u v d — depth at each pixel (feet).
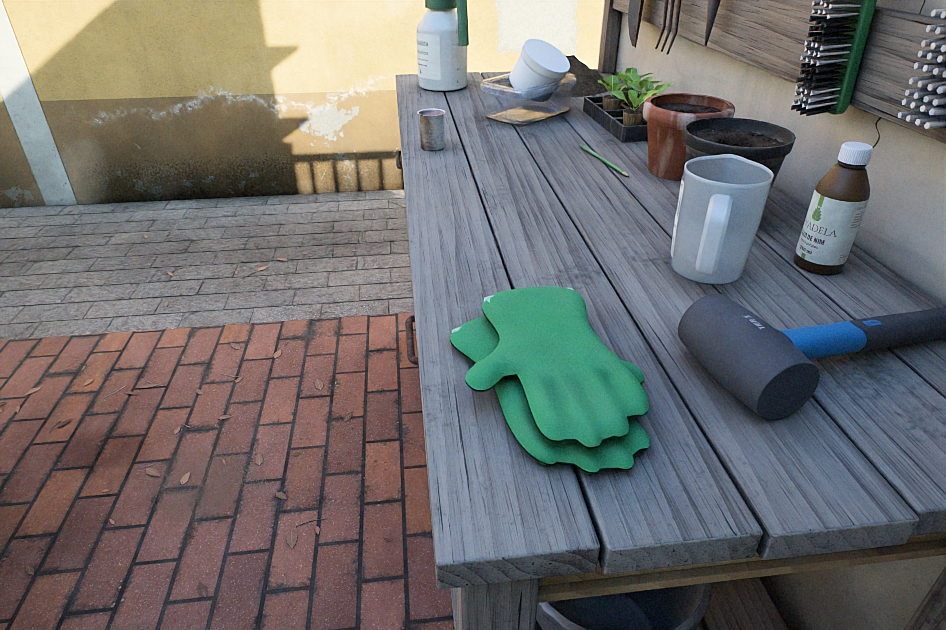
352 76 9.513
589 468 1.539
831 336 1.865
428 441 1.674
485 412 1.771
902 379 1.892
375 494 5.017
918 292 2.325
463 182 3.288
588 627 3.216
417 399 5.998
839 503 1.495
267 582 4.359
